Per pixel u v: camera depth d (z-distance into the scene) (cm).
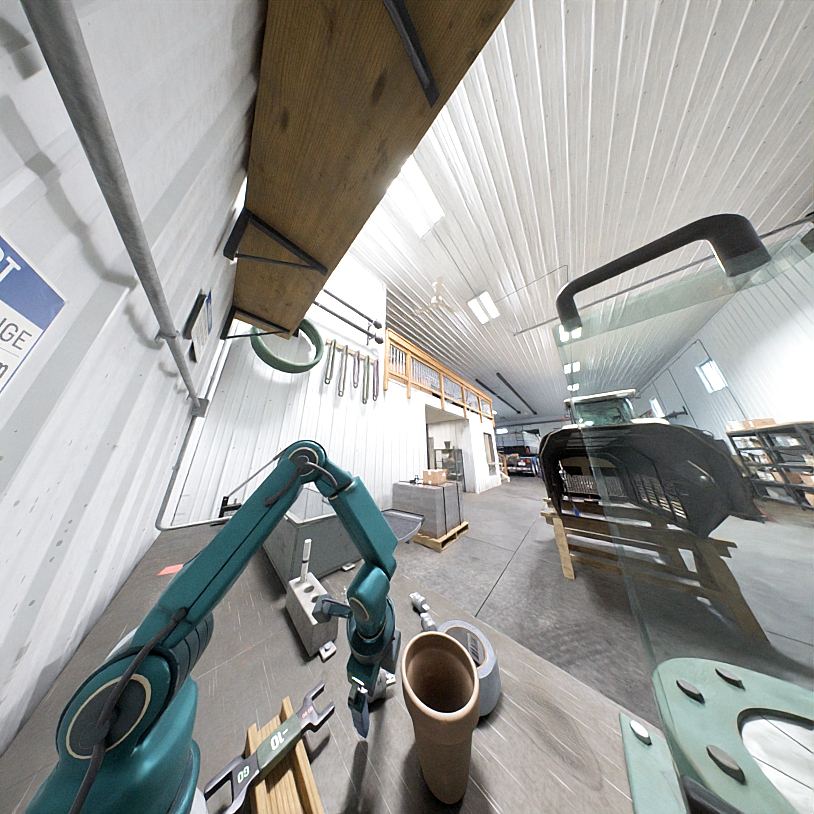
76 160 16.6
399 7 37.8
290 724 24.6
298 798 20.4
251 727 24.9
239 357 212.0
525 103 220.3
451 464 629.0
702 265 405.9
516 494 583.7
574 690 30.6
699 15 173.0
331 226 78.2
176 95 26.1
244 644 38.0
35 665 31.6
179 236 38.6
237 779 20.3
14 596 24.2
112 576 53.0
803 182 279.8
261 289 108.3
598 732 25.8
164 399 53.5
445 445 684.1
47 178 15.0
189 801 15.5
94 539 40.5
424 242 370.7
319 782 21.8
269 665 34.3
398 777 22.2
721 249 10.1
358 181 65.0
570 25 178.6
